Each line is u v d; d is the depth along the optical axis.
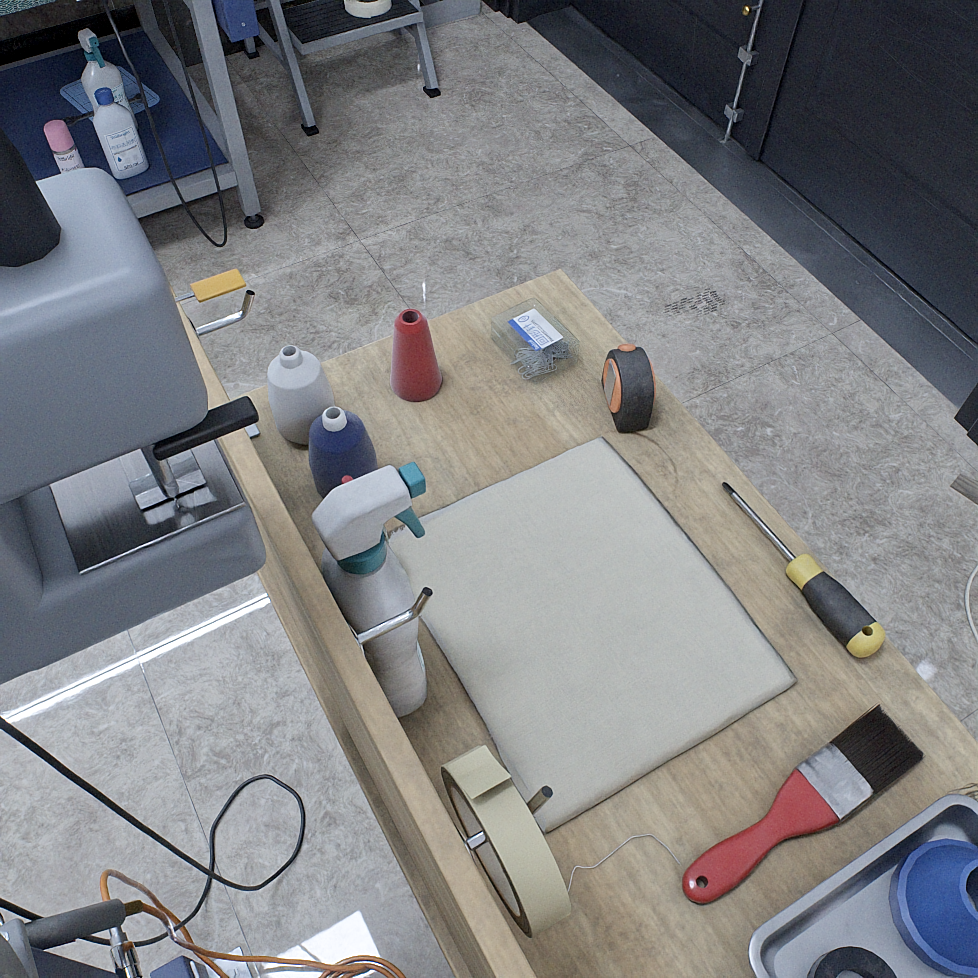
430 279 2.068
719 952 0.618
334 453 0.756
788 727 0.712
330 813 1.386
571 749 0.689
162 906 1.211
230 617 1.575
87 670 1.515
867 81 1.910
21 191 0.279
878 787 0.668
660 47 2.480
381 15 2.289
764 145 2.284
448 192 2.250
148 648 1.540
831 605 0.744
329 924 1.295
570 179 2.286
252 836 1.364
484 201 2.231
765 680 0.728
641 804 0.677
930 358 1.934
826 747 0.687
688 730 0.701
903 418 1.848
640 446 0.870
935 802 0.649
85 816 1.377
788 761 0.696
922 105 1.814
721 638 0.749
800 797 0.666
